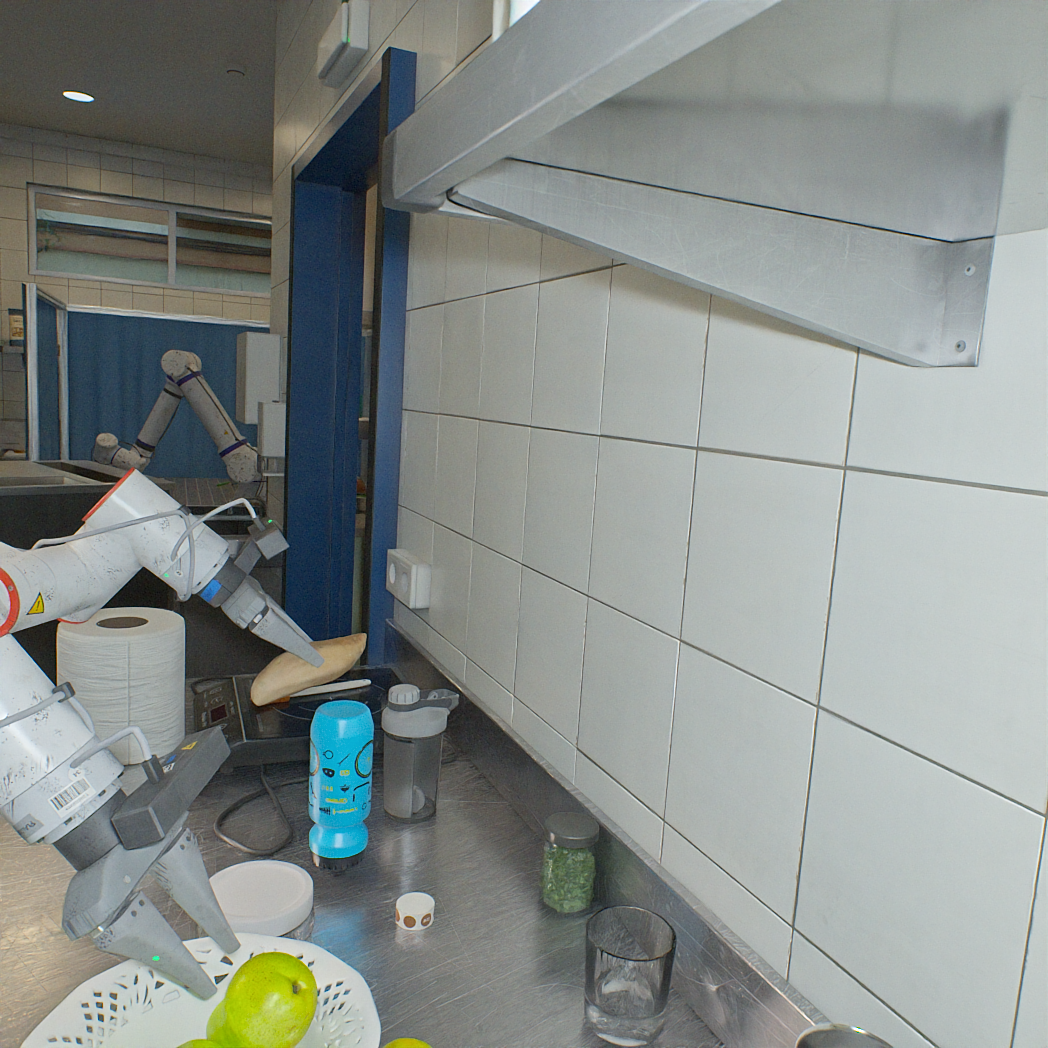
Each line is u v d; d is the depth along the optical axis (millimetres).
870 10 265
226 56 4234
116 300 6059
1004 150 392
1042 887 544
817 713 723
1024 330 555
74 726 640
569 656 1124
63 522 3075
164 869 687
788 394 752
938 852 614
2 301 5778
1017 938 560
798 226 541
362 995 694
